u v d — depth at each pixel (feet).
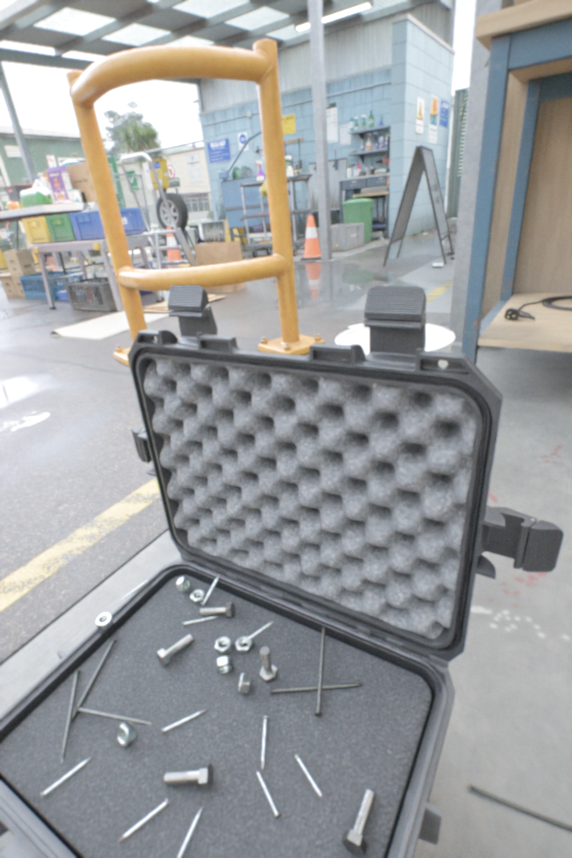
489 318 4.904
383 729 1.406
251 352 1.422
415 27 17.925
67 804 1.300
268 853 1.162
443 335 3.491
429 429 1.230
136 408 5.032
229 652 1.694
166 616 1.879
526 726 1.741
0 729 1.480
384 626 1.611
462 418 1.161
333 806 1.239
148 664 1.684
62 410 5.179
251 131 29.000
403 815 1.180
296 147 27.990
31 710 1.568
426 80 19.905
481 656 2.016
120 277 6.158
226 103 29.400
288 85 26.868
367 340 3.553
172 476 1.979
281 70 26.717
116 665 1.693
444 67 21.515
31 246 10.892
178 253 19.933
